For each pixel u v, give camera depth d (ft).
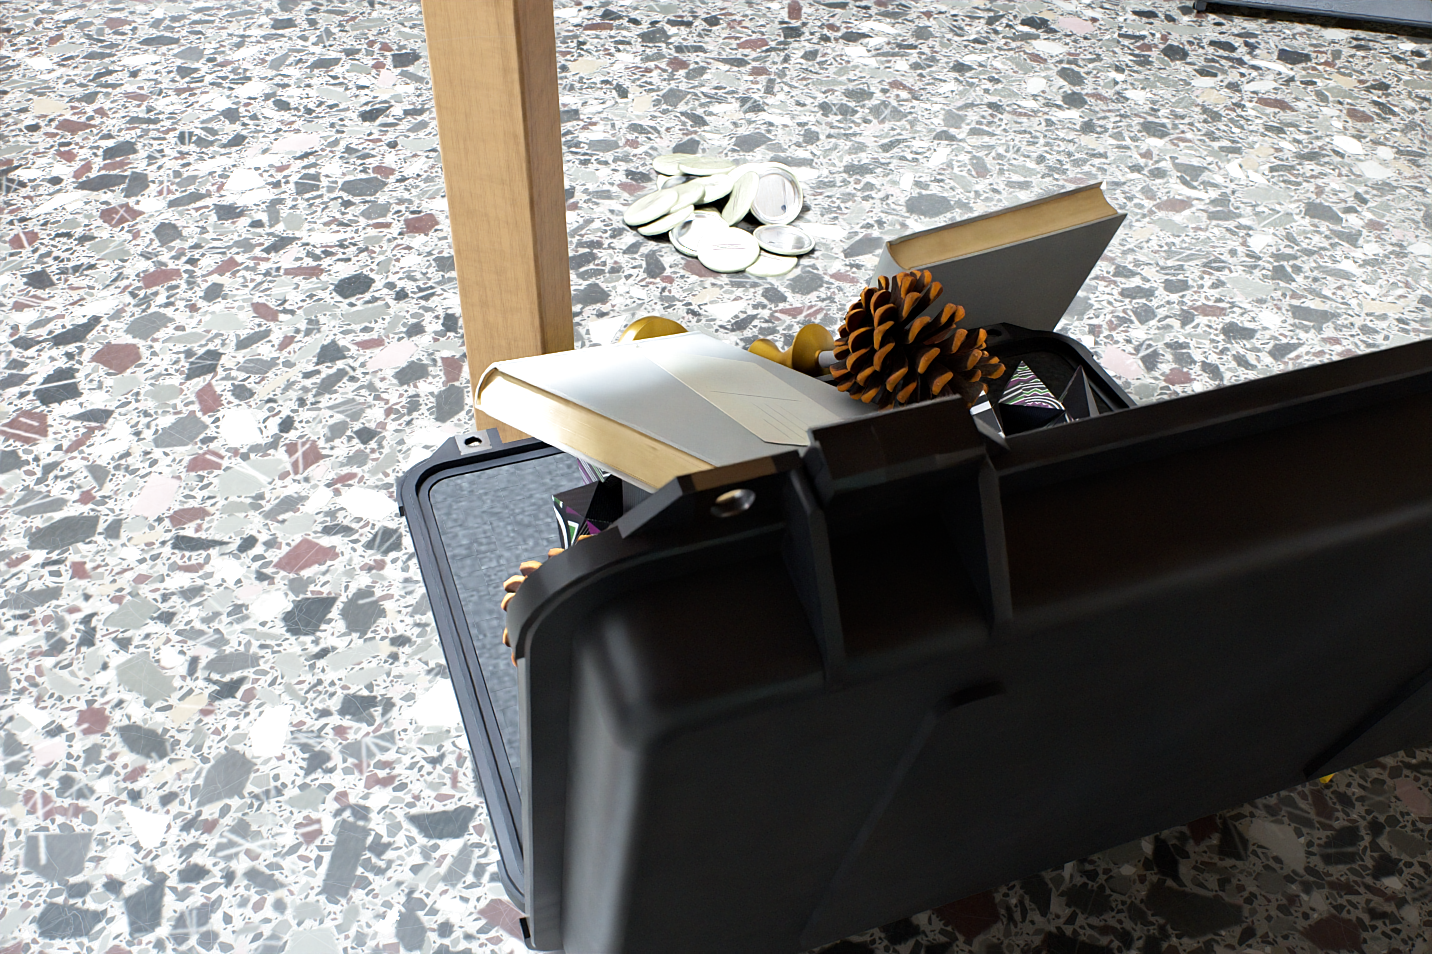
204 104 4.661
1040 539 1.112
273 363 3.566
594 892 1.355
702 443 2.093
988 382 2.922
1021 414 2.592
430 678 2.779
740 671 1.016
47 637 2.838
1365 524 1.174
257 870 2.436
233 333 3.663
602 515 2.373
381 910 2.382
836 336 3.717
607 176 4.351
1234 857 2.504
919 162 4.469
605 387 2.223
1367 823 2.566
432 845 2.483
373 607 2.923
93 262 3.907
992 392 2.896
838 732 1.129
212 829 2.498
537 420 2.160
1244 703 1.519
